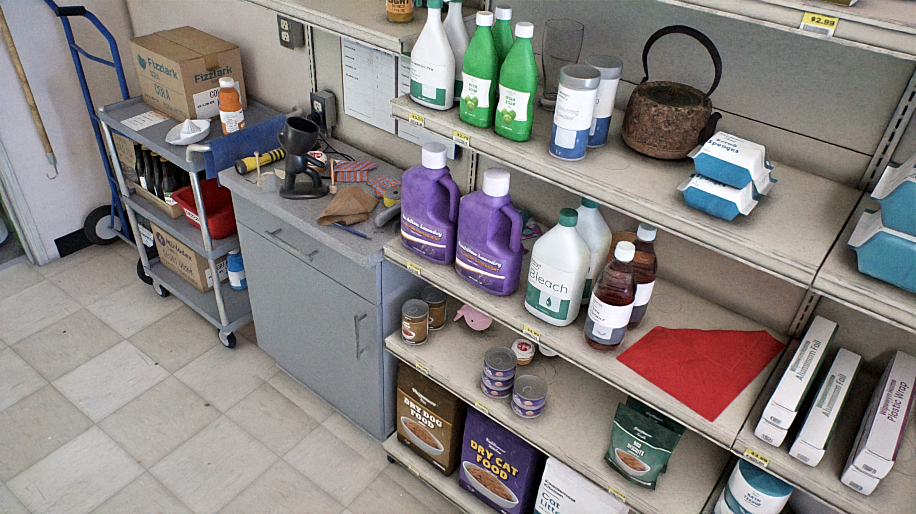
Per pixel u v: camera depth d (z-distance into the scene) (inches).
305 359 87.23
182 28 95.23
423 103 56.09
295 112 88.04
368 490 83.96
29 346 100.94
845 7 33.74
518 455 68.32
